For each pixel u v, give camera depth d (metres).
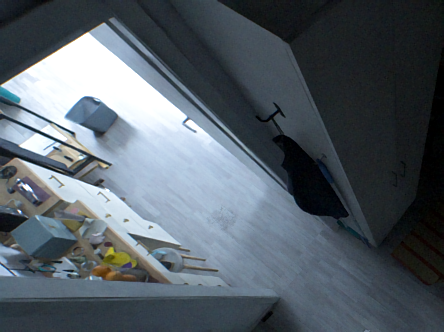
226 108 0.863
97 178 2.574
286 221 2.472
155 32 0.612
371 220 1.597
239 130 0.952
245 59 0.616
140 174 2.599
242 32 0.512
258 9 0.466
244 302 1.750
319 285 2.285
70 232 1.630
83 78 2.982
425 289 2.295
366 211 1.397
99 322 0.946
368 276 2.320
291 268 2.328
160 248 1.906
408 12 0.675
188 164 2.648
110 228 1.657
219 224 2.447
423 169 2.692
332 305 2.233
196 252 2.355
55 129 2.534
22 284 0.742
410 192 2.122
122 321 1.028
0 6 0.442
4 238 1.562
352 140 0.820
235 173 2.627
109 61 3.075
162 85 1.012
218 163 2.660
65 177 1.977
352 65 0.612
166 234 2.197
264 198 2.545
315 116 0.641
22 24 0.462
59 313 0.798
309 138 0.829
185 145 2.721
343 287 2.284
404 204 2.210
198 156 2.682
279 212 2.500
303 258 2.360
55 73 2.997
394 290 2.286
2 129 2.734
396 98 0.907
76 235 1.629
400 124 1.079
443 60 1.958
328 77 0.569
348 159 0.872
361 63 0.635
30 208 1.628
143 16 0.580
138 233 1.867
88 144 2.698
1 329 0.710
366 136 0.885
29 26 0.469
